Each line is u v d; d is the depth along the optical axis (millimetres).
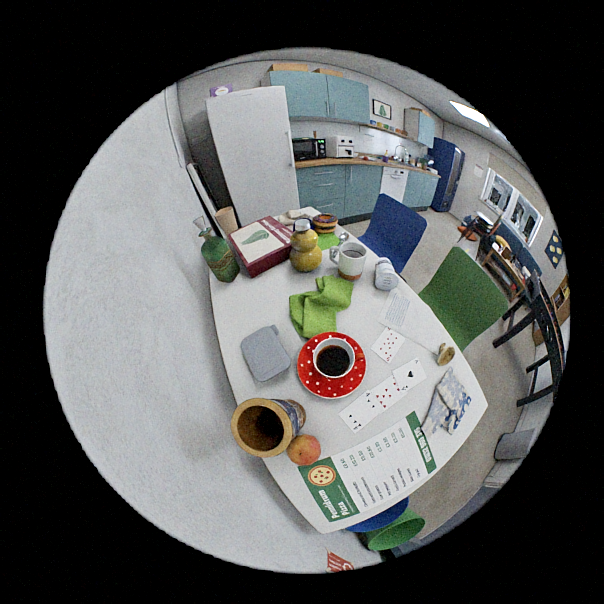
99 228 71
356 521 125
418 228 634
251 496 156
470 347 963
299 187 1277
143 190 194
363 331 399
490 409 588
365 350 373
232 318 451
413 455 215
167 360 215
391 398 304
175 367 230
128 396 93
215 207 1356
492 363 813
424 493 387
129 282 164
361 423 283
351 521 127
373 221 919
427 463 189
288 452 222
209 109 295
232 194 1001
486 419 555
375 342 380
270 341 363
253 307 465
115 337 108
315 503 178
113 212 99
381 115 930
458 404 244
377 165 1294
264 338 368
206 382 313
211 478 127
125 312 142
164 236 328
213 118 387
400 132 1145
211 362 389
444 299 625
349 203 1656
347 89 451
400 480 182
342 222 1920
